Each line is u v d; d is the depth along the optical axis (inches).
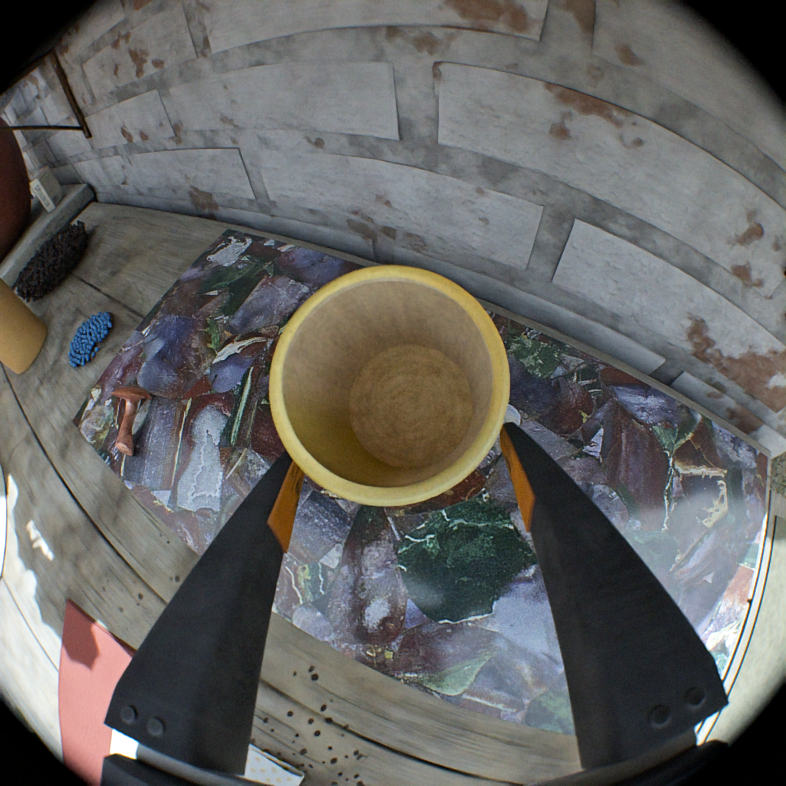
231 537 3.69
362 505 9.08
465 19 4.91
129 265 14.68
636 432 9.36
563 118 6.17
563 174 7.49
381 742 6.14
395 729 6.32
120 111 11.24
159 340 12.05
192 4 5.58
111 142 13.82
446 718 6.39
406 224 11.92
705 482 8.33
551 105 6.03
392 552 8.49
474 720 6.29
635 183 6.47
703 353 8.94
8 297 10.22
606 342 11.44
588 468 9.04
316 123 9.45
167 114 10.98
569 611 2.51
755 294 6.20
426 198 10.52
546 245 9.85
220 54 7.68
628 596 2.22
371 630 7.61
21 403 11.49
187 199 16.43
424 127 8.37
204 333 11.98
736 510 7.69
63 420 10.86
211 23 6.39
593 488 8.78
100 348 12.33
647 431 9.34
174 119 11.19
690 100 3.83
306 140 10.36
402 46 6.25
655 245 7.58
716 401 9.88
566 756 5.26
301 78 8.01
